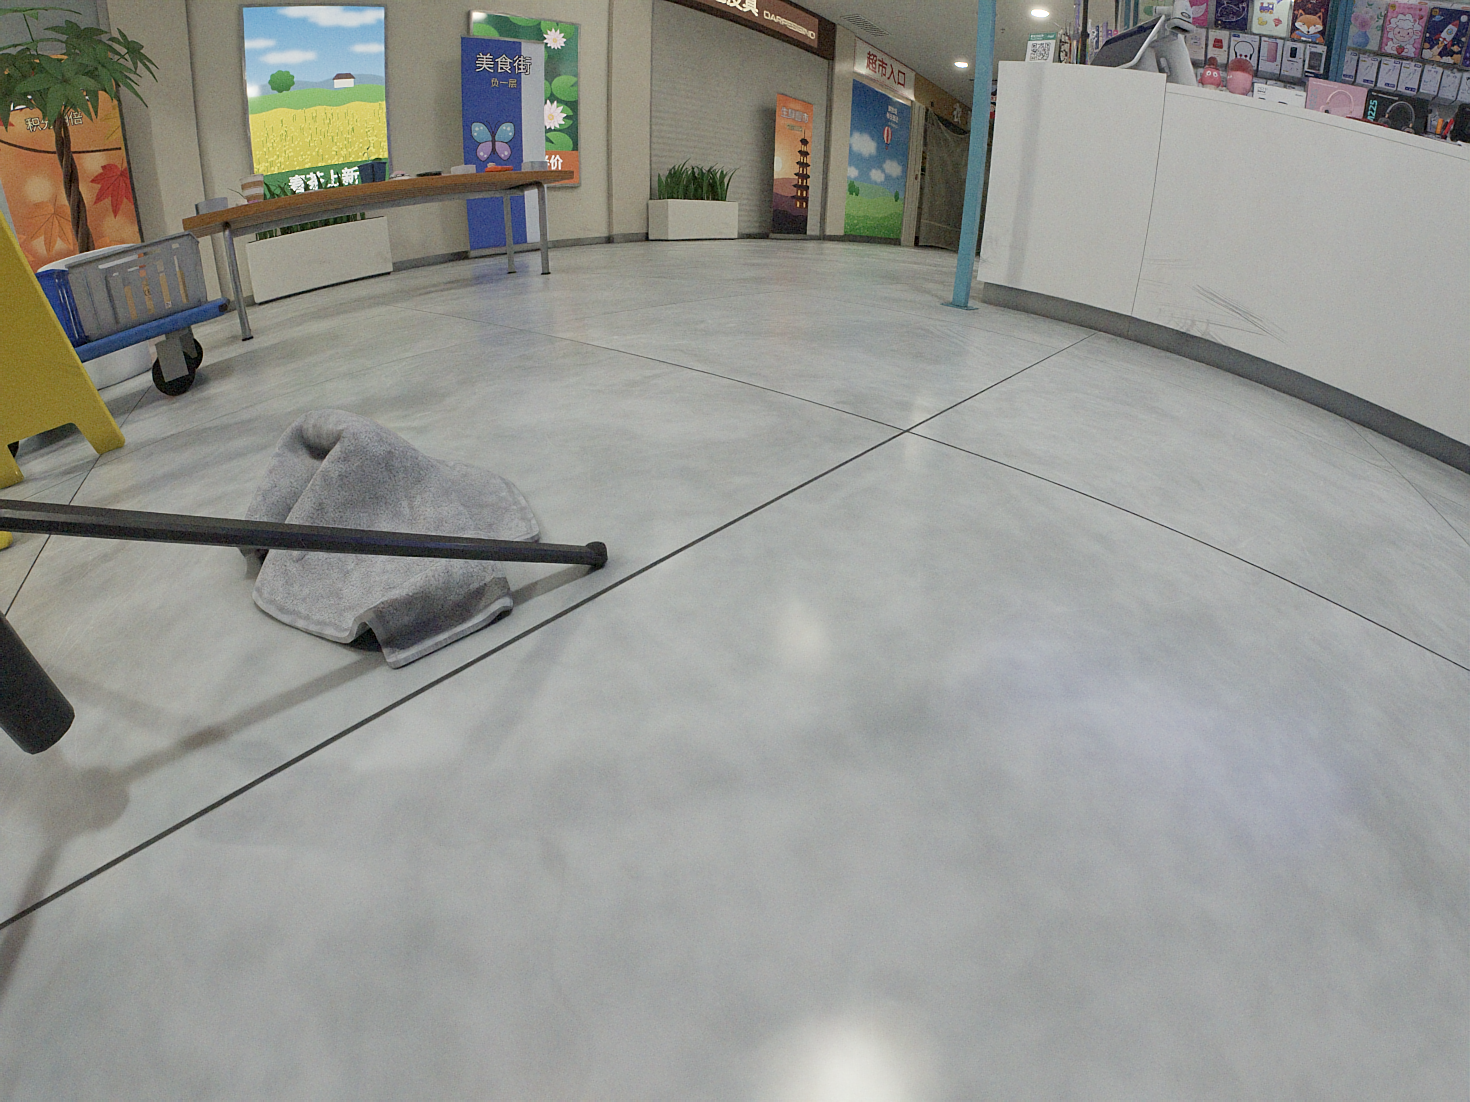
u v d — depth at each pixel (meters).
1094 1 3.770
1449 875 0.112
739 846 0.180
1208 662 0.253
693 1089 0.108
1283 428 0.752
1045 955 0.138
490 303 1.363
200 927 0.114
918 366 0.781
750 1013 0.129
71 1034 0.067
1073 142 1.237
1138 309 1.331
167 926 0.109
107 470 0.459
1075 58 1.239
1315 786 0.172
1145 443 0.569
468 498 0.379
